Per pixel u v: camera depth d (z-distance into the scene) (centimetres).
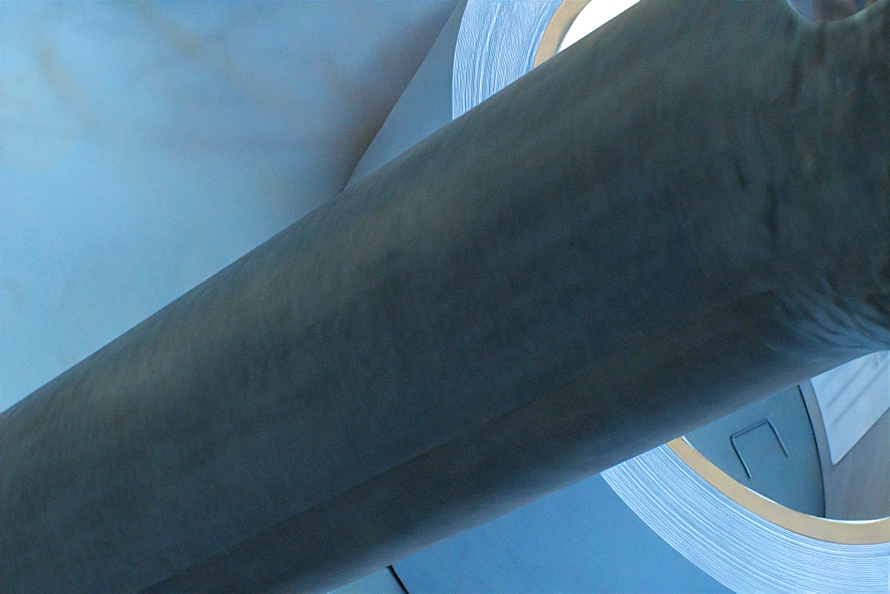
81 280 38.1
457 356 14.1
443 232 14.1
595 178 13.1
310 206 40.9
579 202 13.2
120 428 16.8
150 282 38.7
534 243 13.5
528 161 13.6
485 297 13.9
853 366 43.1
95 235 38.6
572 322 13.5
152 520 16.6
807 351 12.9
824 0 12.2
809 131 11.6
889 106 11.1
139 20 40.9
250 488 15.8
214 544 16.3
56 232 38.2
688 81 12.6
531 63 37.9
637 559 35.4
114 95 39.9
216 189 40.1
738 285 12.6
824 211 11.6
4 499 18.0
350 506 15.4
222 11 41.8
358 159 41.8
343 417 15.0
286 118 41.4
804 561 36.1
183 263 39.1
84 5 40.5
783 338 12.8
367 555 15.9
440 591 37.8
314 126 41.6
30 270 37.7
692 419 13.8
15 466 18.0
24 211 38.1
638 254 13.0
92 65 40.0
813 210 11.7
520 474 14.5
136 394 16.7
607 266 13.1
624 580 35.7
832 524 36.7
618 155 13.0
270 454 15.6
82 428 17.2
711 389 13.4
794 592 35.7
